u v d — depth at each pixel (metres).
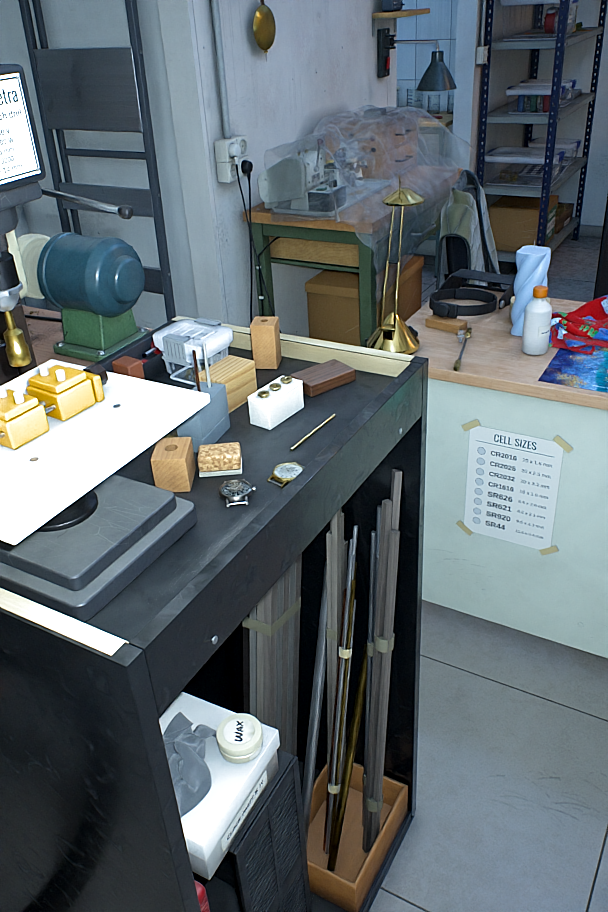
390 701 1.472
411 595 1.314
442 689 1.925
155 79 2.217
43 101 2.376
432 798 1.673
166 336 1.098
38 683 0.729
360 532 1.304
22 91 0.609
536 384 1.642
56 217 2.669
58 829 0.885
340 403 1.061
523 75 4.598
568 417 1.654
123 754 0.710
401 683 1.432
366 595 1.368
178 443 0.903
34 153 0.631
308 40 2.541
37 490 0.648
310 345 1.171
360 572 1.349
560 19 3.684
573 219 4.894
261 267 2.488
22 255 1.281
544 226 4.170
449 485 1.893
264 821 1.115
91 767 0.759
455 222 2.205
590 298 4.107
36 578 0.743
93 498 0.810
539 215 4.156
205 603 0.717
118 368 1.044
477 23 3.792
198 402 0.771
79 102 2.308
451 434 1.821
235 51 2.227
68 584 0.719
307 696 1.597
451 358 1.777
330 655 1.395
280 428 1.011
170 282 2.457
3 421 0.697
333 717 1.457
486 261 2.510
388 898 1.497
